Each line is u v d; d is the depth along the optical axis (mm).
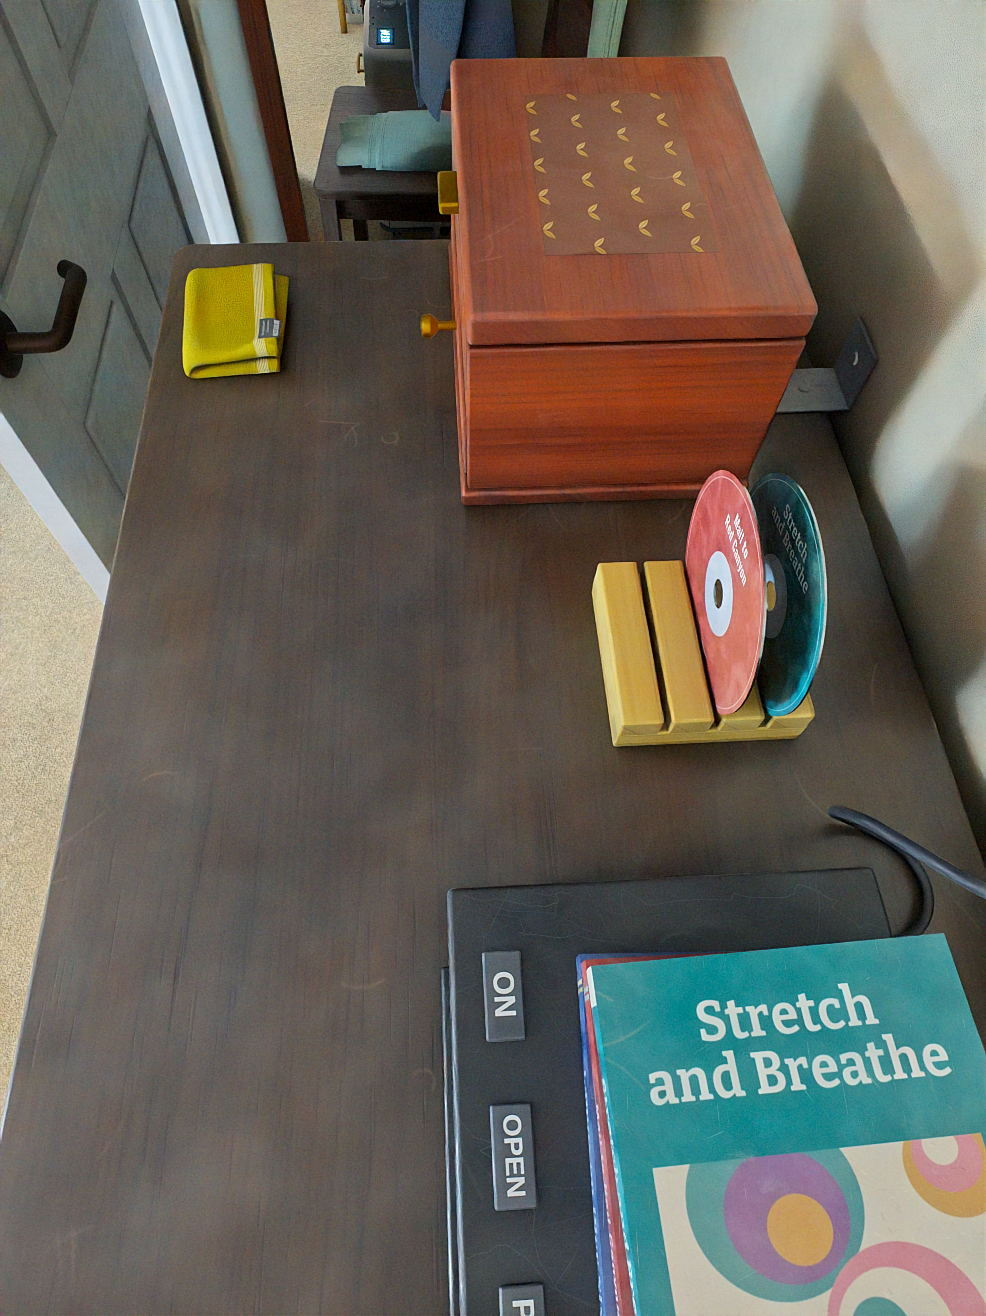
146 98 1287
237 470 528
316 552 498
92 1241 332
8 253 850
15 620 1769
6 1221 335
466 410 465
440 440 543
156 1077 361
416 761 434
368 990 379
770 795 428
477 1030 330
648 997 298
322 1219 337
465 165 457
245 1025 371
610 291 408
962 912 401
